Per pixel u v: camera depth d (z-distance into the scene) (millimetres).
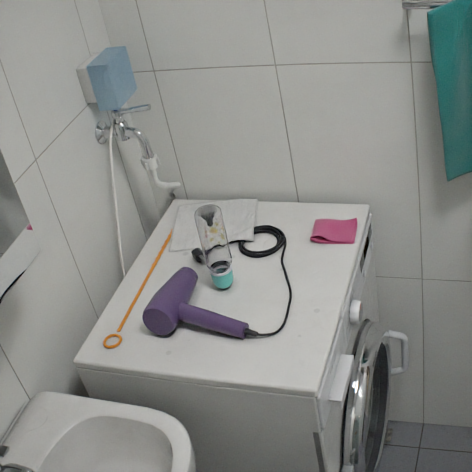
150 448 1347
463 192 1616
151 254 1680
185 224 1752
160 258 1661
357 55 1490
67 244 1532
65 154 1508
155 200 1920
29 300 1407
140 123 1775
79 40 1528
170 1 1539
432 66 1451
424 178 1627
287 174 1738
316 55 1519
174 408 1426
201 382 1343
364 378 1531
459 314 1846
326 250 1574
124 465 1383
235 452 1463
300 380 1286
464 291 1793
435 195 1645
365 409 1513
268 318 1434
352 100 1561
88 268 1616
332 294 1456
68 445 1333
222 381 1323
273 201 1802
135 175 1808
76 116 1539
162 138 1784
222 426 1416
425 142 1568
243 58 1577
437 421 2137
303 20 1477
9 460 1281
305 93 1586
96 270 1650
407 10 1392
